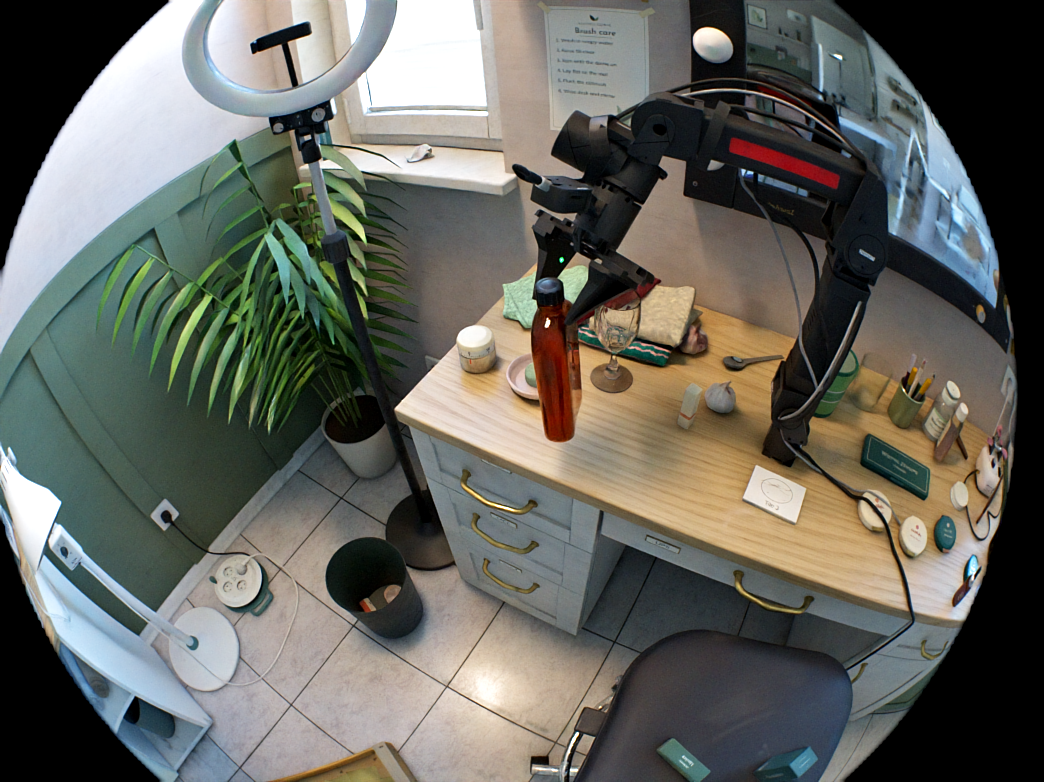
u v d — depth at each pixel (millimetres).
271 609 1318
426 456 888
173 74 760
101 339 903
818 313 469
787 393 567
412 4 868
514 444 728
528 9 676
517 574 1058
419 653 1226
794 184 397
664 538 666
